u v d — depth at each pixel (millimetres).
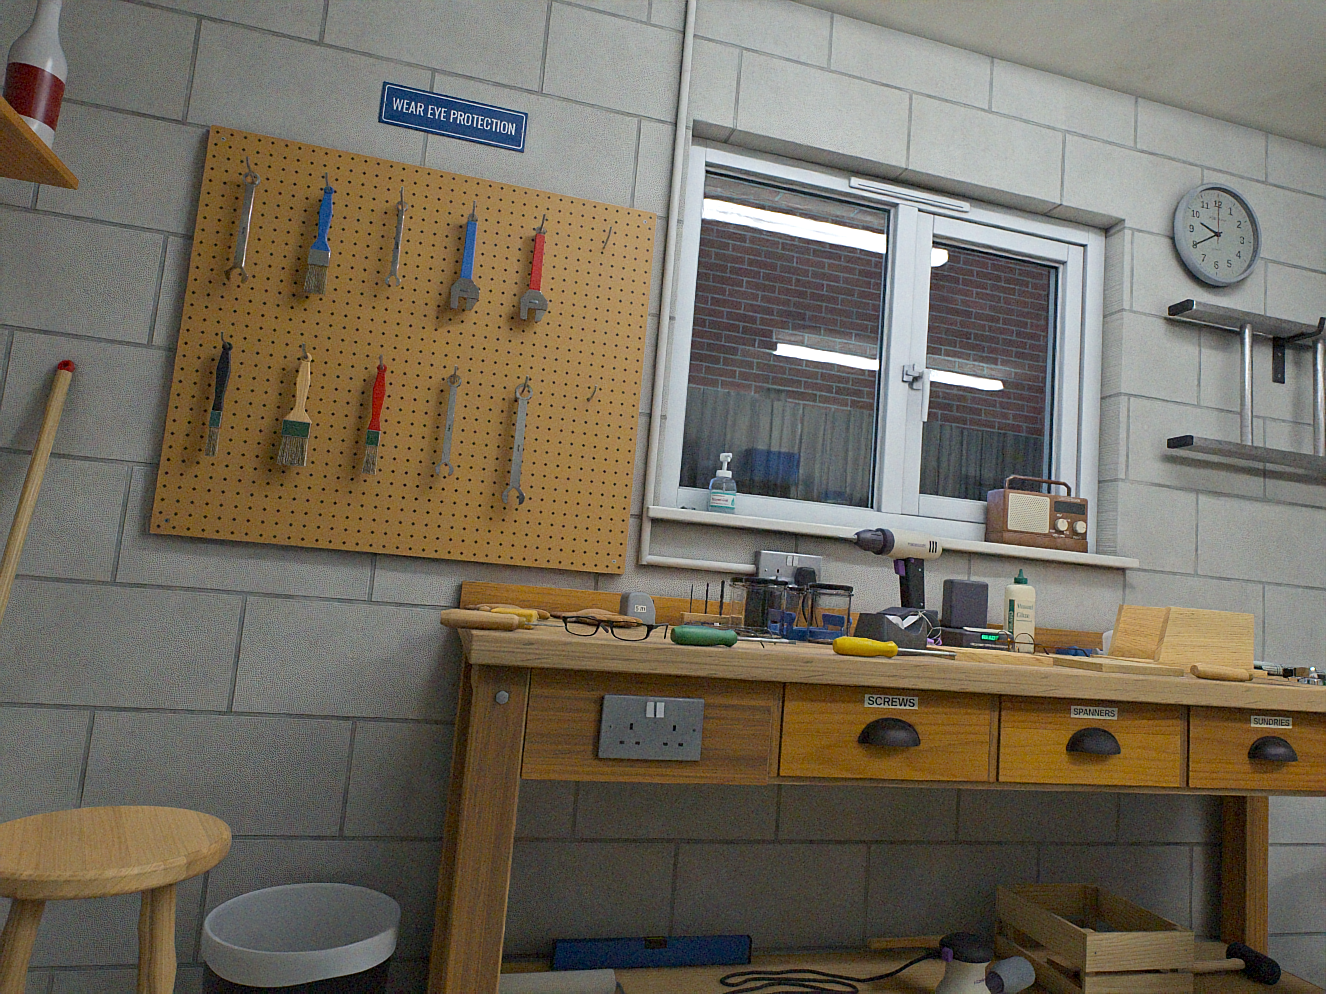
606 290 1847
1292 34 2020
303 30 1746
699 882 1814
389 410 1708
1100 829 2085
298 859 1616
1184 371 2272
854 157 2068
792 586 1793
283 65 1730
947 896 1963
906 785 1305
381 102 1773
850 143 2062
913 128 2113
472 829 1120
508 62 1855
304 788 1629
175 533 1589
